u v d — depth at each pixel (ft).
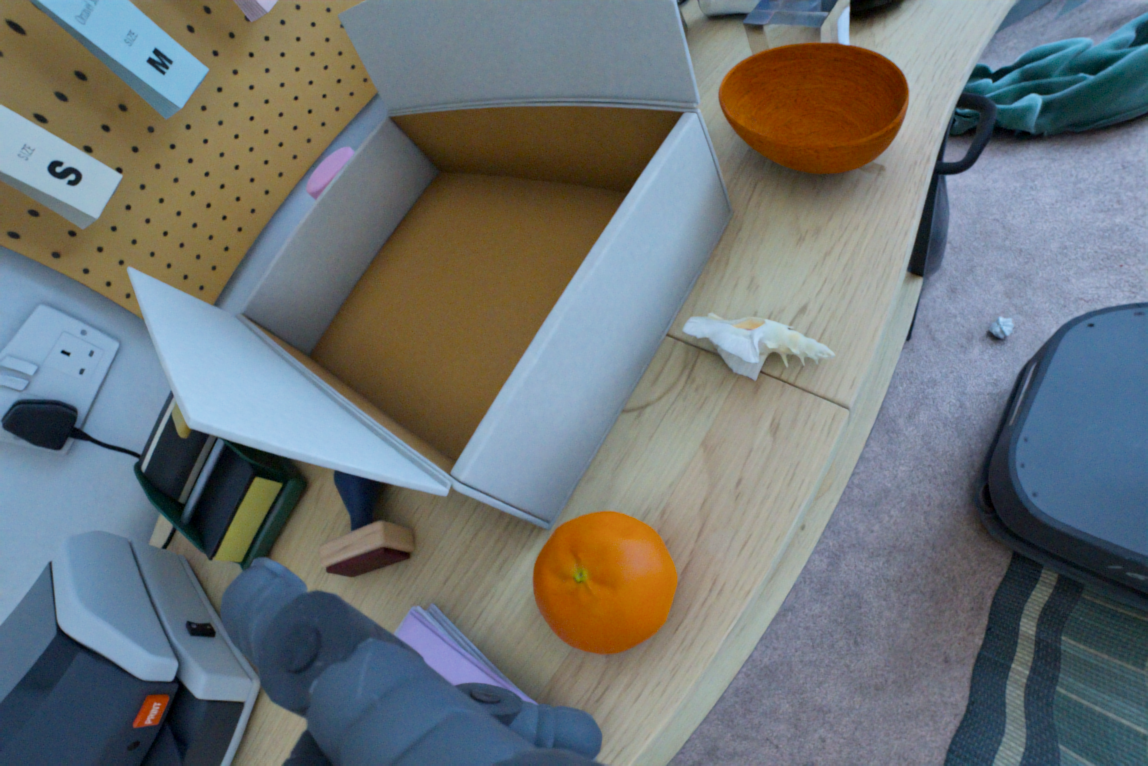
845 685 2.692
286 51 1.346
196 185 1.349
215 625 1.170
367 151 1.307
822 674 2.801
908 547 2.847
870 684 2.609
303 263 1.312
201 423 0.392
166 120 1.180
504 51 0.897
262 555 1.193
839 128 0.911
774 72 0.929
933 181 1.969
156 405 1.582
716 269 0.954
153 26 0.996
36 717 0.788
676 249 0.865
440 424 1.096
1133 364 1.950
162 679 0.860
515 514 0.805
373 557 0.951
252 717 1.052
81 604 0.842
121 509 1.562
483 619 0.894
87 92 1.042
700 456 0.834
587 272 0.720
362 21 1.018
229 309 1.699
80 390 1.300
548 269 1.130
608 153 1.012
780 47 0.881
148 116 1.142
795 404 0.794
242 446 1.140
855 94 0.858
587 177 1.145
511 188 1.312
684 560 0.783
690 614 0.745
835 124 0.917
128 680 0.816
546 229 1.185
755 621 2.438
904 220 0.803
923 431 3.066
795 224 0.910
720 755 2.863
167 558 1.308
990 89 3.399
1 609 1.359
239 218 1.531
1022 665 2.223
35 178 0.956
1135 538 1.736
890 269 0.789
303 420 0.610
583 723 0.237
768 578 0.764
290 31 1.318
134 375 1.471
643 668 0.741
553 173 1.205
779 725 2.782
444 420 1.095
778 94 0.956
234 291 1.687
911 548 2.834
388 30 1.005
